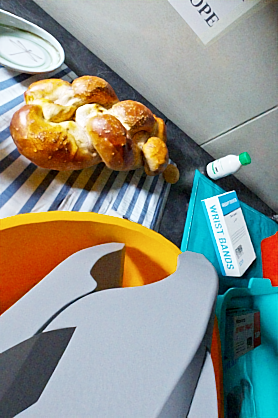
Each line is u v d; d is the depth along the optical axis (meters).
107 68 0.292
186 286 0.067
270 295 0.321
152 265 0.149
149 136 0.255
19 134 0.123
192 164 0.384
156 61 0.287
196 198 0.348
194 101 0.343
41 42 0.193
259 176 0.517
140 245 0.136
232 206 0.360
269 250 0.447
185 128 0.405
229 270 0.302
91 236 0.114
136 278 0.155
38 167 0.159
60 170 0.161
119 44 0.267
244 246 0.334
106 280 0.087
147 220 0.244
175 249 0.146
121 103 0.213
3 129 0.143
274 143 0.402
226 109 0.348
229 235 0.310
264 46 0.244
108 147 0.176
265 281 0.276
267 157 0.444
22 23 0.175
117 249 0.102
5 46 0.161
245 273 0.372
